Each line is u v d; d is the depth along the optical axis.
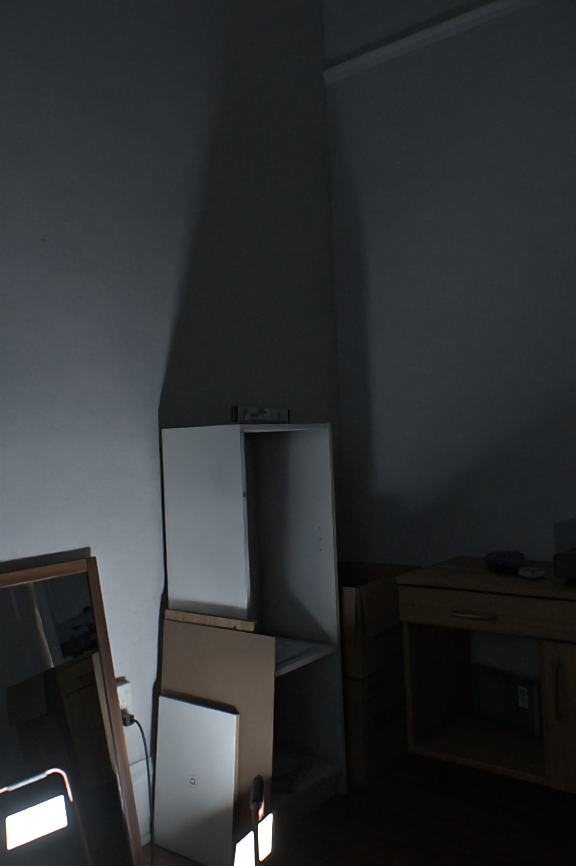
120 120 2.052
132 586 2.014
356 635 2.251
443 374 2.558
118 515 1.988
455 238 2.526
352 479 2.786
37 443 1.808
